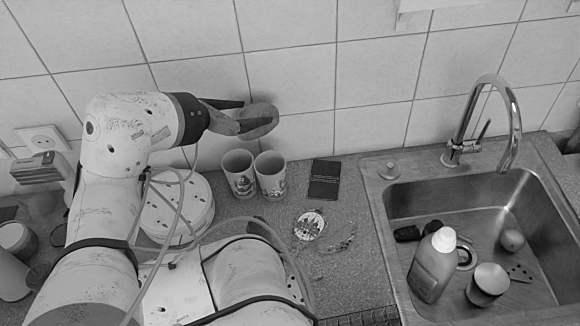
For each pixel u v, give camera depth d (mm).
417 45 951
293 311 407
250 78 965
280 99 1026
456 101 1107
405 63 987
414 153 1205
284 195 1130
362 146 1203
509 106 831
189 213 1039
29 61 862
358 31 903
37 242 1057
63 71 890
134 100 669
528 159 1177
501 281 1029
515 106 826
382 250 1023
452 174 1156
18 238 1011
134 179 694
